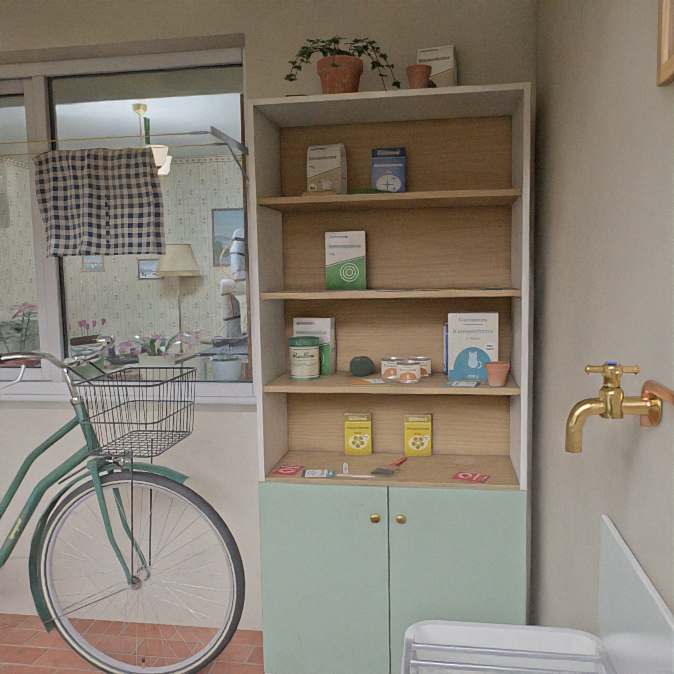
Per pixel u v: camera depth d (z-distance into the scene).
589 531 1.345
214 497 2.430
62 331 2.621
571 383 1.533
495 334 2.030
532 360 2.203
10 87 2.549
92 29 2.320
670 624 0.823
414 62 2.164
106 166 2.056
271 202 1.969
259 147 2.002
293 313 2.303
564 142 1.613
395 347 2.260
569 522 1.562
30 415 2.512
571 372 1.532
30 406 2.557
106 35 2.315
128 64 2.447
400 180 2.140
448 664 1.099
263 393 2.039
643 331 0.976
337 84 1.975
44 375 2.652
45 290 2.592
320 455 2.280
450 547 1.959
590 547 1.337
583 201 1.395
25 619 2.573
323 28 2.198
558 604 1.717
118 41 2.310
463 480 1.984
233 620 2.070
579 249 1.437
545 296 1.925
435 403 2.258
